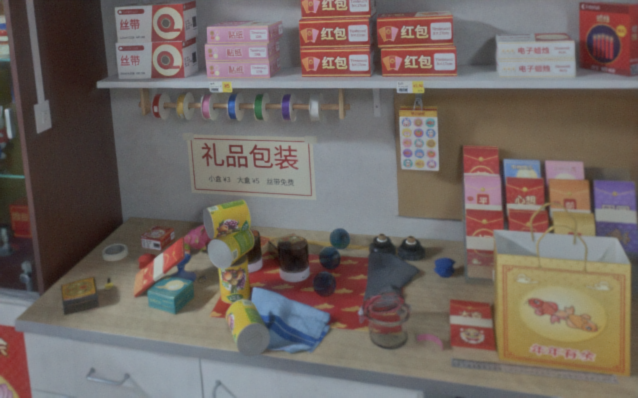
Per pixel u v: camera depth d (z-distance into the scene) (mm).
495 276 1326
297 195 1944
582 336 1236
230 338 1433
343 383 1333
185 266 1778
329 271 1693
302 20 1701
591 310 1223
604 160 1648
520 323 1270
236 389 1418
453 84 1556
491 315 1447
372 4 1668
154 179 2100
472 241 1601
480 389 1227
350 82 1636
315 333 1418
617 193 1559
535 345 1267
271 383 1387
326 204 1924
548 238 1333
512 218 1579
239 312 1406
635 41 1459
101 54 2055
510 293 1267
